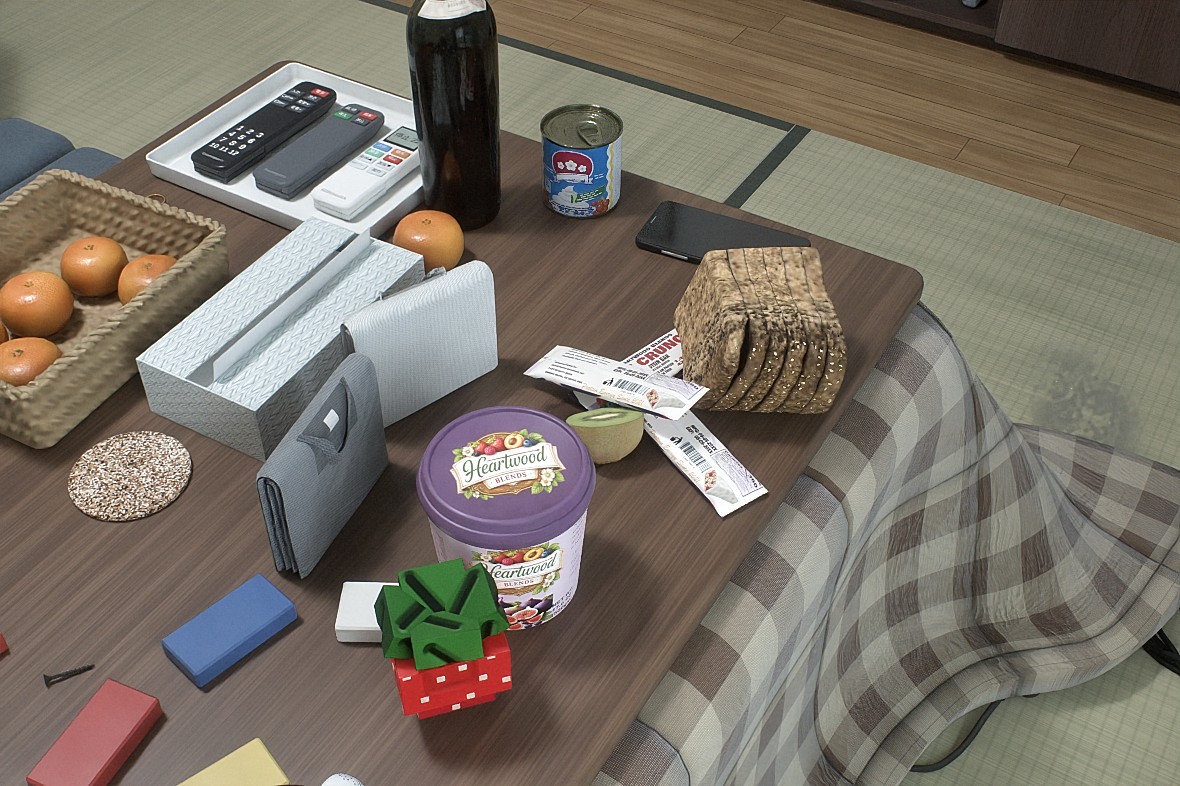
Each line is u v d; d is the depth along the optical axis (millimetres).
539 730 832
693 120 2157
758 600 949
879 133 2131
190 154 1316
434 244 1142
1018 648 1310
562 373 1039
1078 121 2162
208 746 822
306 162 1268
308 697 849
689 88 2233
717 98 2209
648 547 943
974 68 2289
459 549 835
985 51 2334
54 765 794
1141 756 1290
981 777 1273
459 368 1050
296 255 1105
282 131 1314
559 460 851
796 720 1144
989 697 1309
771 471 999
